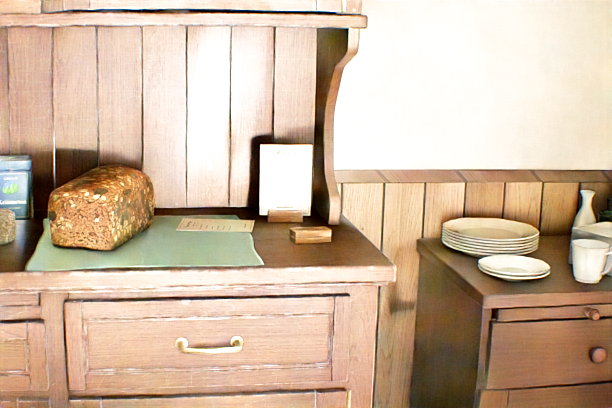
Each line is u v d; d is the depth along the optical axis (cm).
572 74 208.3
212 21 160.7
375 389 219.6
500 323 171.4
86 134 194.9
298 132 200.7
